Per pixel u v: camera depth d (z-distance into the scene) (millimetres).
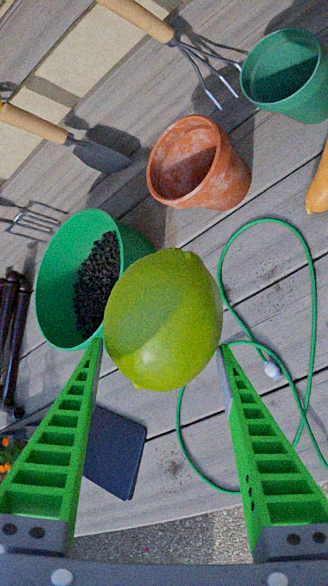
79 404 196
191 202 565
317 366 505
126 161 772
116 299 225
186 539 1630
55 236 766
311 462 485
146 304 213
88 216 733
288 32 506
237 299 599
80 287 803
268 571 116
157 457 638
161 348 212
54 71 651
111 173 837
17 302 930
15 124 628
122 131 748
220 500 554
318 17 579
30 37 555
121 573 114
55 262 791
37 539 129
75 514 154
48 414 184
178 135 614
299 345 526
